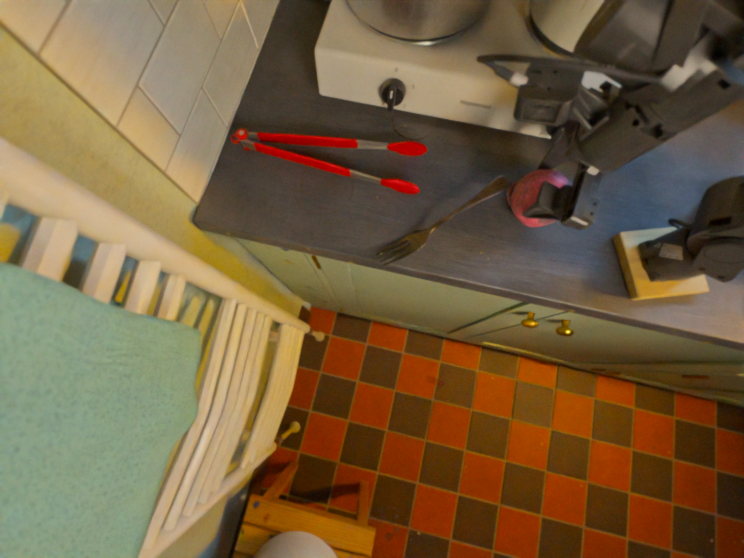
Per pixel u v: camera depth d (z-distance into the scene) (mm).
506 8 436
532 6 412
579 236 440
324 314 1329
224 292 441
